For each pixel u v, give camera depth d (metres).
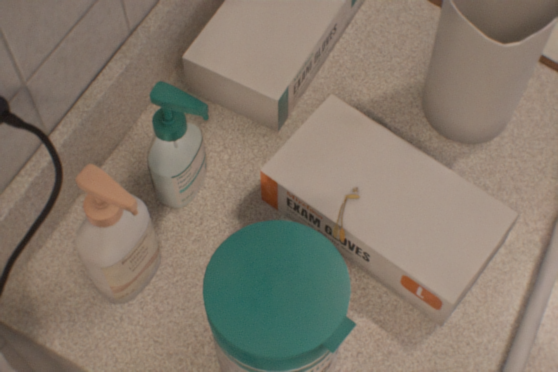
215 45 0.946
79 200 0.922
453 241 0.825
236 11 0.970
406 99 0.988
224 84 0.939
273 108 0.926
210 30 0.956
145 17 0.928
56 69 0.811
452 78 0.868
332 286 0.681
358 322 0.853
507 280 0.875
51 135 0.845
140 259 0.816
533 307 0.822
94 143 0.902
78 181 0.699
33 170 0.825
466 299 0.865
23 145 0.817
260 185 0.931
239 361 0.689
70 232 0.903
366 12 1.054
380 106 0.983
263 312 0.670
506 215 0.840
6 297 0.866
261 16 0.966
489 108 0.882
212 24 0.961
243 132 0.966
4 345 0.966
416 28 1.041
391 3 1.061
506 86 0.852
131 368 0.829
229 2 0.977
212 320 0.669
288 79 0.922
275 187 0.871
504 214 0.840
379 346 0.840
